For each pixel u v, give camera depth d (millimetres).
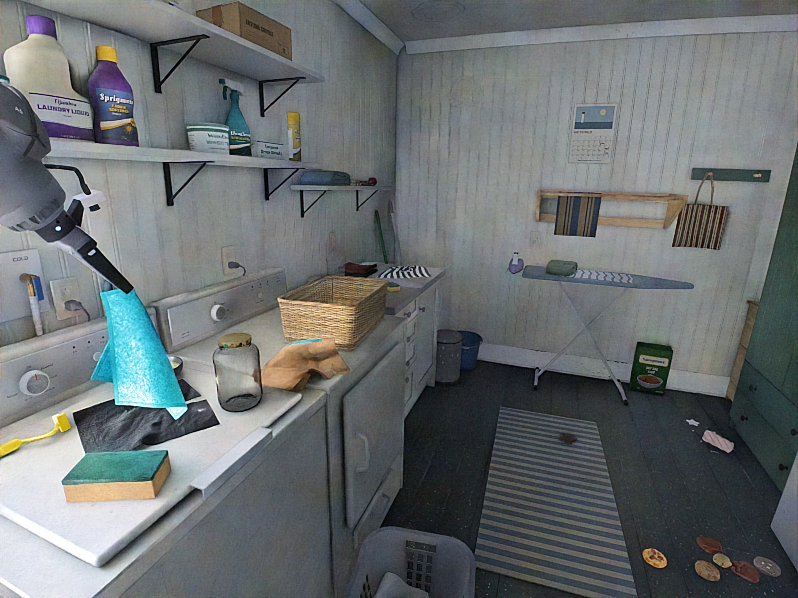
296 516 1040
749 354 2396
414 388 2535
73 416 917
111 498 674
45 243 1053
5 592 553
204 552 734
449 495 1978
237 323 1629
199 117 1481
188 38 1208
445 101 3133
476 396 2930
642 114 2712
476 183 3207
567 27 2683
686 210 2687
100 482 664
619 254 2979
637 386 3013
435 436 2451
